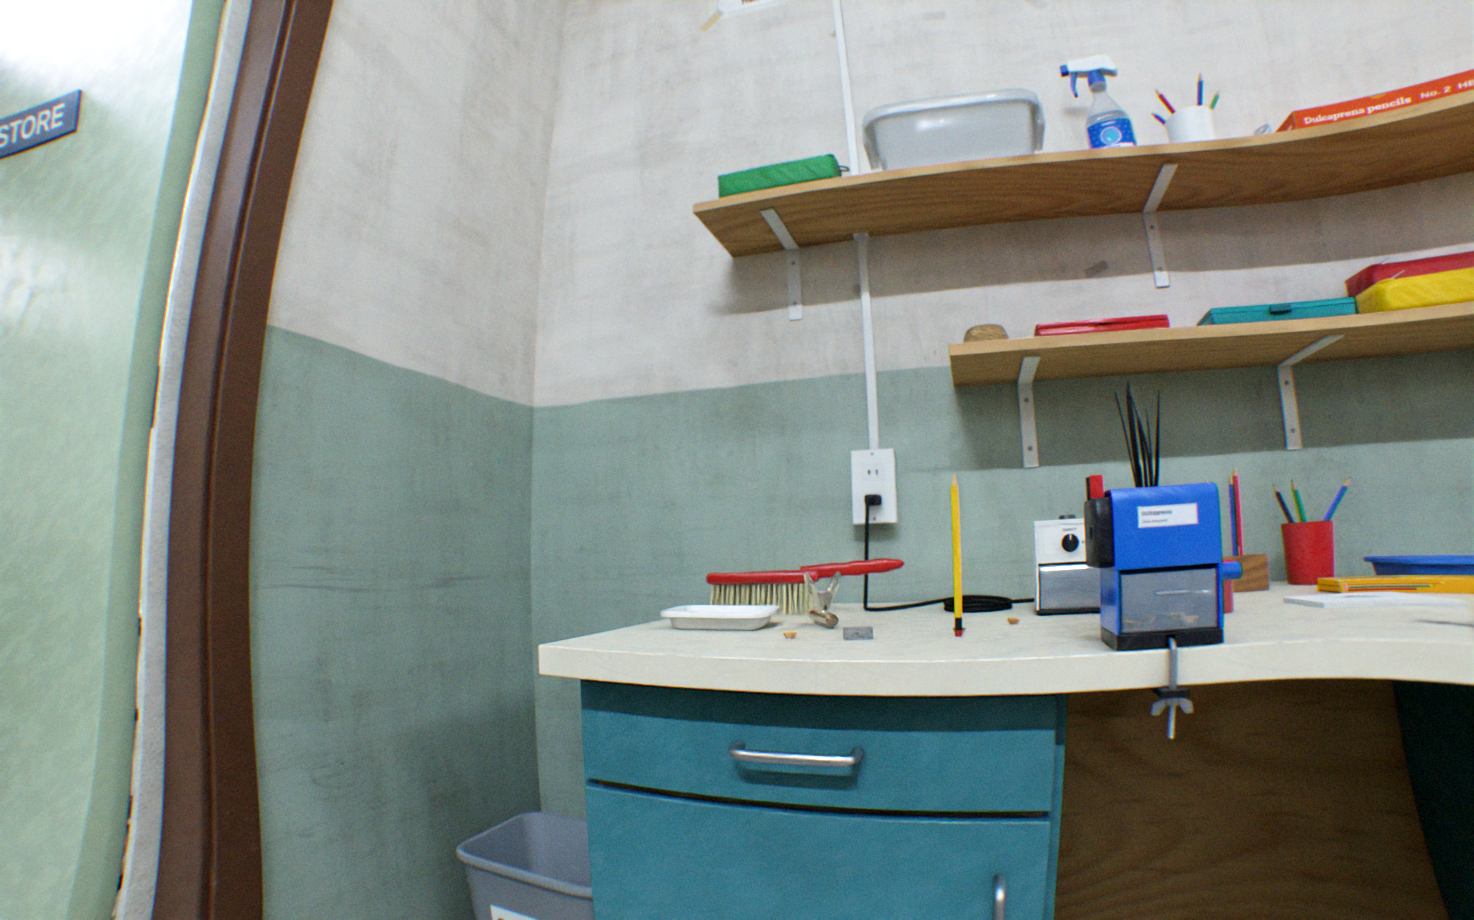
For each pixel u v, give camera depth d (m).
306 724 0.802
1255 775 0.838
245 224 0.745
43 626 0.725
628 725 0.641
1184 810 0.868
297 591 0.822
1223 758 0.859
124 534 0.706
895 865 0.537
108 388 0.735
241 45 0.809
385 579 0.985
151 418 0.749
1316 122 0.790
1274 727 0.838
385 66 0.981
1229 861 0.834
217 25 0.829
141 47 0.829
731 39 1.354
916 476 1.121
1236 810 0.841
